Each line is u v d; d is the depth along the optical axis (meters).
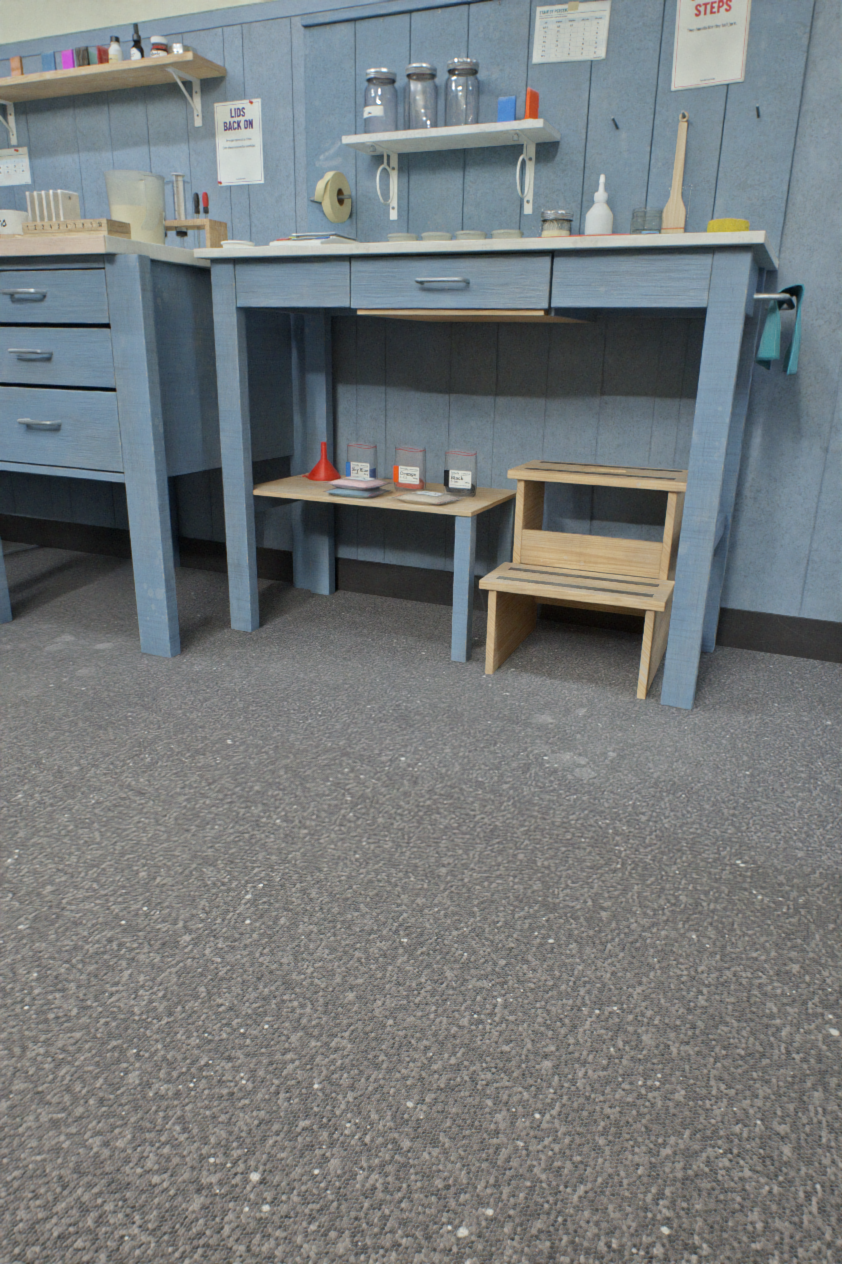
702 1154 0.772
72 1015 0.915
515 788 1.414
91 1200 0.718
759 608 2.083
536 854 1.229
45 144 2.544
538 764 1.499
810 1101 0.830
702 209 1.872
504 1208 0.719
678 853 1.240
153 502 1.854
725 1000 0.958
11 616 2.201
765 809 1.366
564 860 1.216
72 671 1.875
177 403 1.961
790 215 1.824
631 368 2.045
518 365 2.155
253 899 1.114
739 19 1.745
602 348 2.059
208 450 2.087
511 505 2.138
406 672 1.914
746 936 1.065
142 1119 0.794
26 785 1.388
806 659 2.056
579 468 1.983
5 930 1.045
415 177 2.108
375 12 2.023
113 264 1.719
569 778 1.452
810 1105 0.825
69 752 1.503
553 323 2.090
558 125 1.942
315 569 2.491
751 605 2.089
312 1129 0.788
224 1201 0.720
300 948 1.025
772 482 1.990
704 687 1.866
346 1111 0.807
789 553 2.019
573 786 1.425
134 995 0.945
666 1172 0.754
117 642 2.064
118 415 1.828
